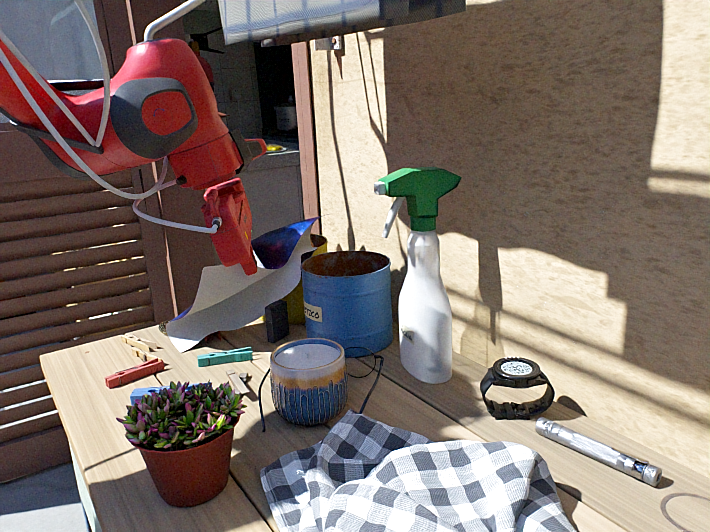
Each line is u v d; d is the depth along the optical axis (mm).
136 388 752
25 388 1883
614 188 597
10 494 1877
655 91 545
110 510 565
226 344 906
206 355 843
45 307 1873
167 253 2052
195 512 555
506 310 757
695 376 570
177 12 906
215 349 891
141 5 1828
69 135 705
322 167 1071
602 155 601
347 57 938
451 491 519
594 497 549
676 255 560
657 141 552
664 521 518
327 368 654
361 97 928
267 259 914
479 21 700
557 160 646
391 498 482
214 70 3738
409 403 717
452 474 533
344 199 1029
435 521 463
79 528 1712
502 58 682
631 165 578
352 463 555
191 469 539
